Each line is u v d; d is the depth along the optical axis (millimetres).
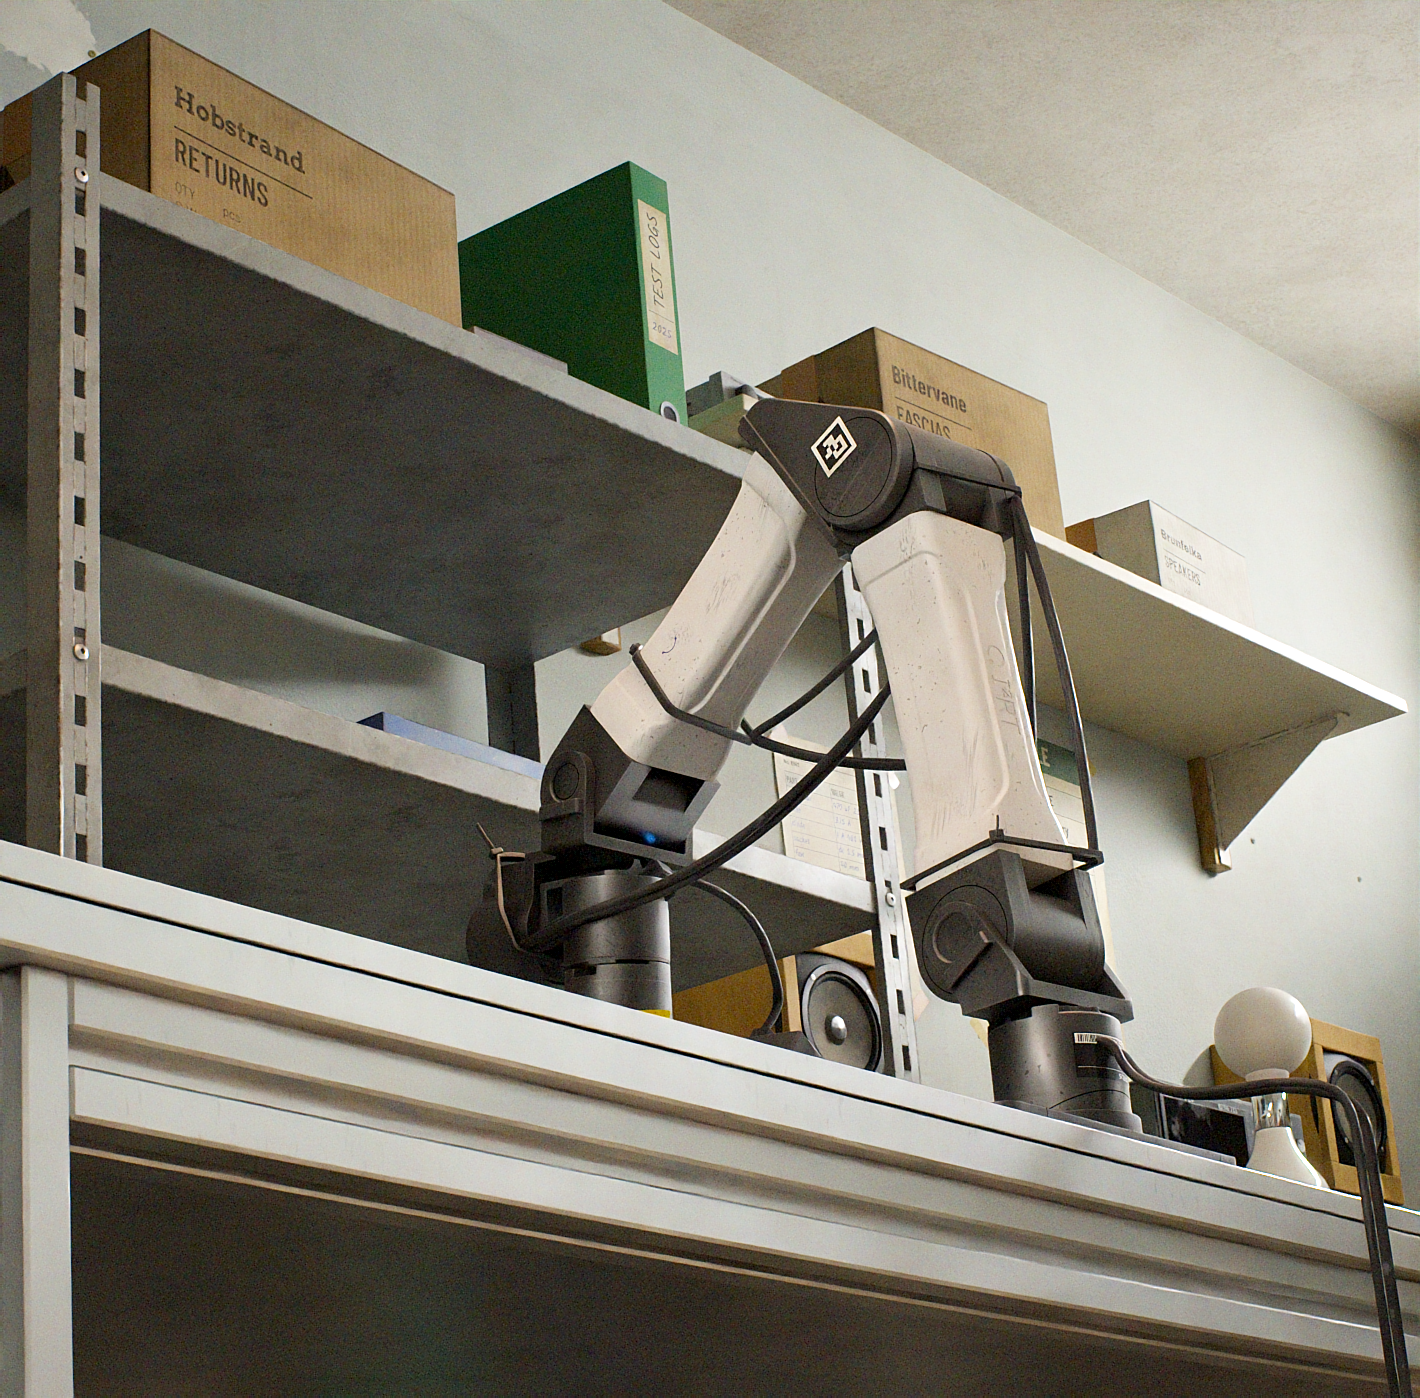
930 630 1610
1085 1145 1424
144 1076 1036
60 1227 975
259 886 2573
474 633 3079
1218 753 4191
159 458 2690
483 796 2424
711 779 1776
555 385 2652
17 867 992
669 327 2918
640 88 3748
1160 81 4085
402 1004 1111
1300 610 4603
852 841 3583
